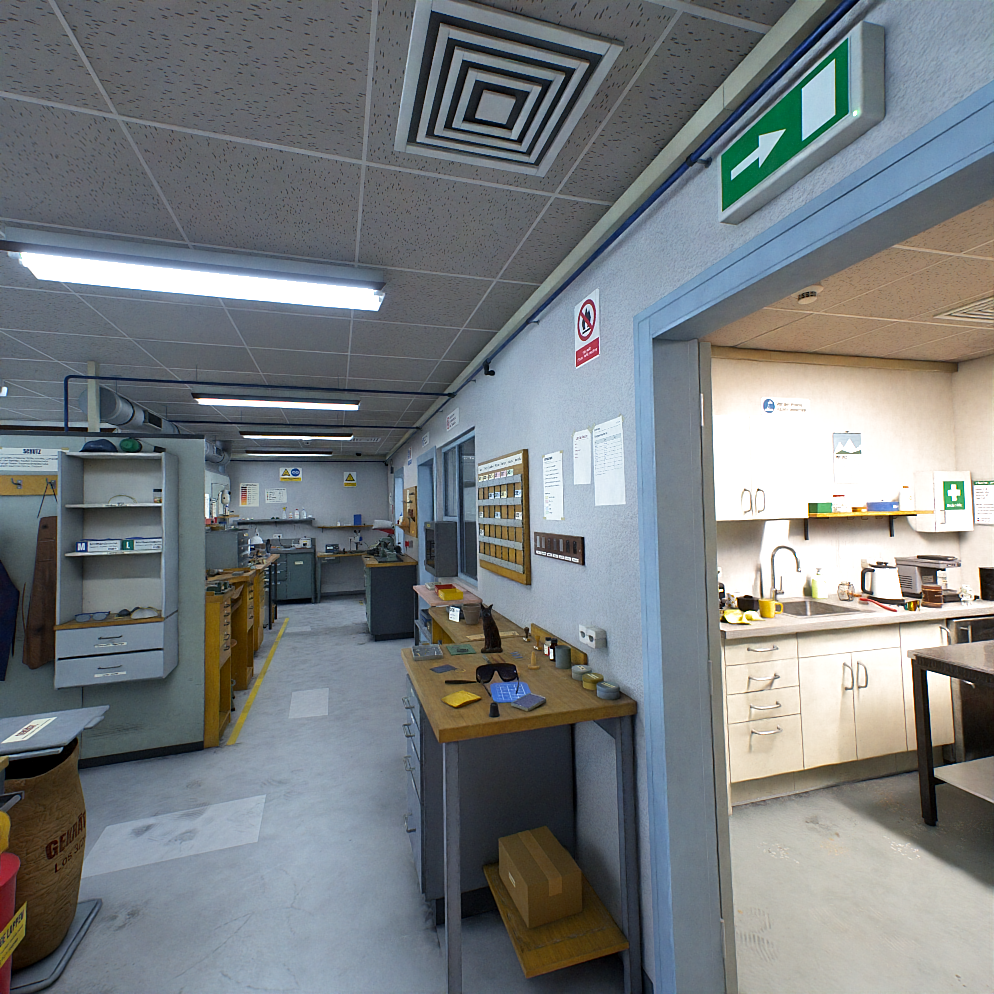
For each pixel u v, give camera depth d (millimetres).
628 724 1665
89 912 2040
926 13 865
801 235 1063
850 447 3601
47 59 1164
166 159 1474
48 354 3235
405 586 6090
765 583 3373
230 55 1149
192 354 3257
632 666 1696
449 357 3403
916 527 3753
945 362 3857
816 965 1768
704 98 1289
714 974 1549
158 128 1359
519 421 2705
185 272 1951
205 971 1787
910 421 3778
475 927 1924
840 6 940
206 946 1885
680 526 1557
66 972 1814
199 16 1063
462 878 1956
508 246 1973
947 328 3087
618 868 1805
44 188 1606
